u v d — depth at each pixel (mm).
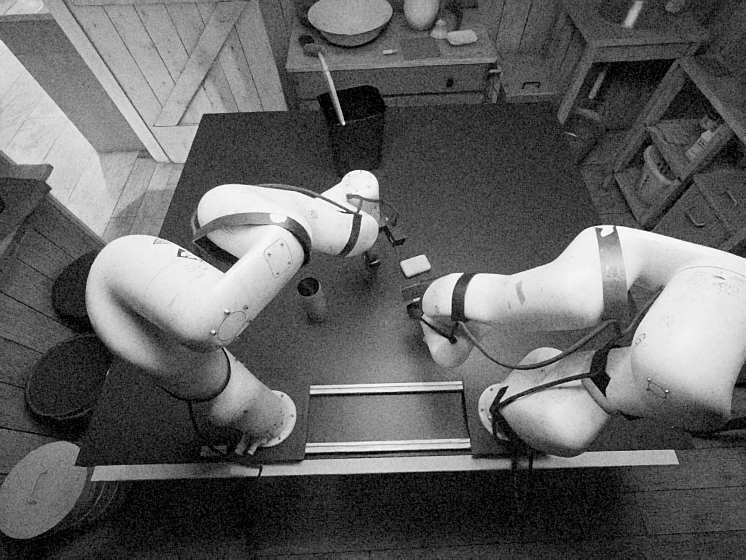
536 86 1897
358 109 1282
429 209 1229
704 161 1585
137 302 379
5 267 1328
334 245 601
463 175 1306
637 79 2251
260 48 1846
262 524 1427
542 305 437
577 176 1292
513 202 1237
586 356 511
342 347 988
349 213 642
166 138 2275
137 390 941
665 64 2179
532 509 1433
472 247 1146
